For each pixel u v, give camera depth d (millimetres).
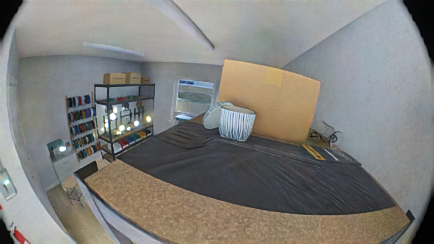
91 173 123
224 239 89
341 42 381
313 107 324
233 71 359
